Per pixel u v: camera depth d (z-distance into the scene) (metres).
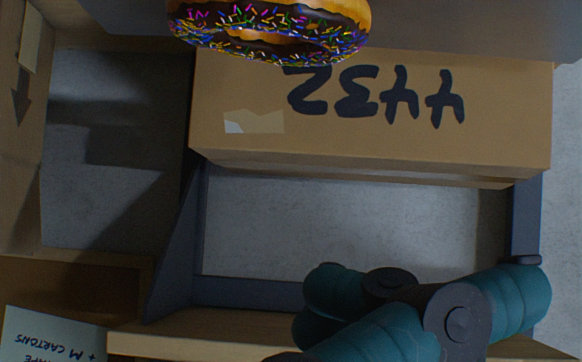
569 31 0.437
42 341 0.794
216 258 0.807
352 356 0.141
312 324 0.212
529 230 0.755
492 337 0.156
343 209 0.807
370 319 0.150
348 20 0.369
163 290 0.620
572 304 0.791
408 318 0.147
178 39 0.745
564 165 0.804
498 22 0.435
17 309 0.798
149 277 0.796
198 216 0.771
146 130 0.821
